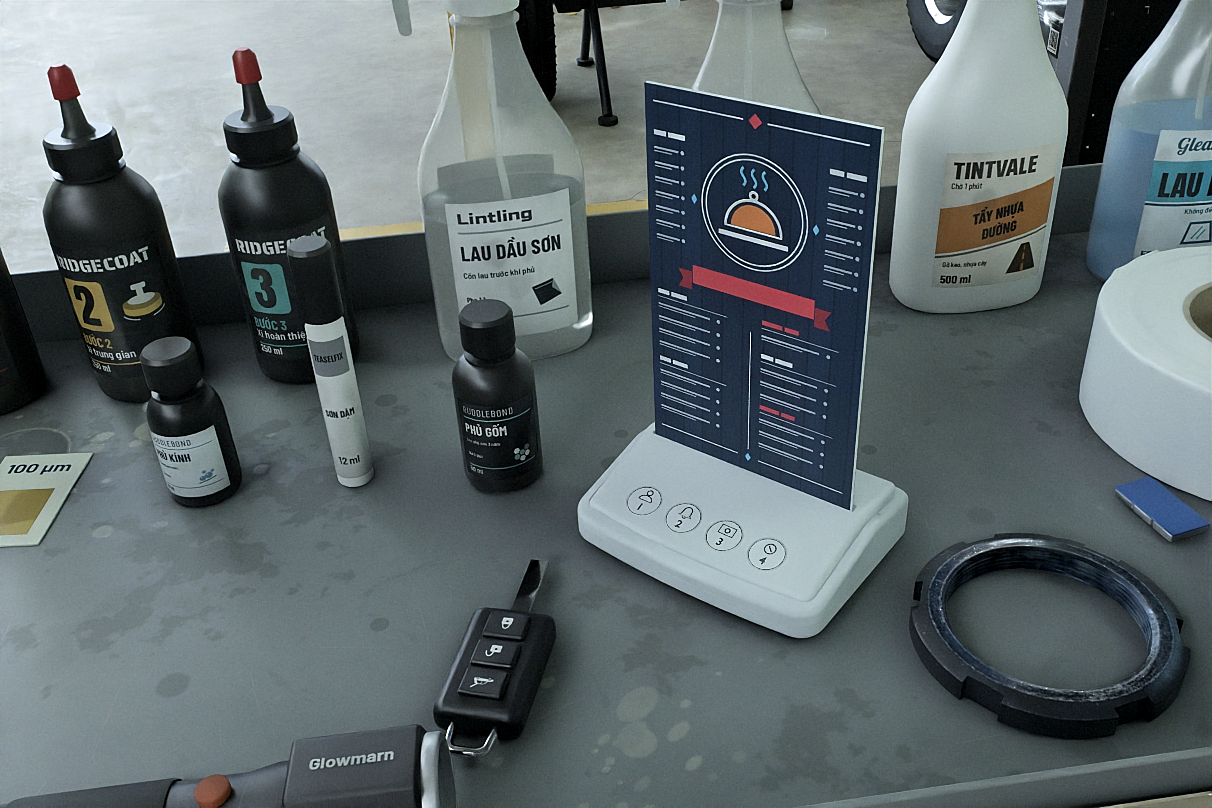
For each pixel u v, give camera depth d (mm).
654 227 463
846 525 465
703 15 4079
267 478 562
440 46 3924
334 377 518
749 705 431
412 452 574
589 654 456
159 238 592
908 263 653
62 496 556
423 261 688
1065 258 709
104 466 577
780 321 446
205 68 3847
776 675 442
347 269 684
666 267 469
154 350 514
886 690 433
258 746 426
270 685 450
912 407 585
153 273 592
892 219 714
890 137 3057
